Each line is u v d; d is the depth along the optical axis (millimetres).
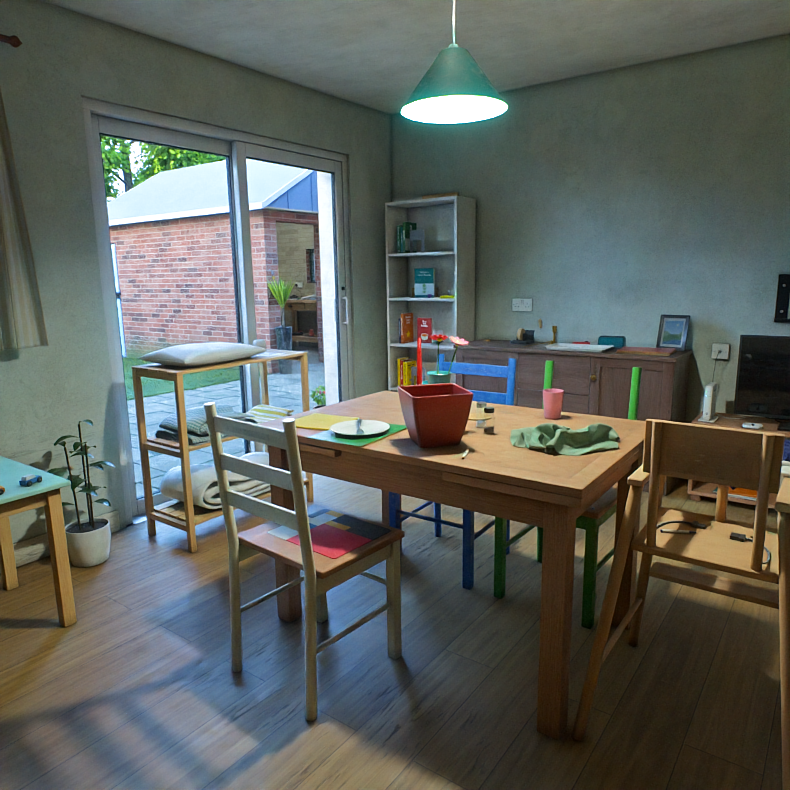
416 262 4705
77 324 2918
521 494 1604
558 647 1655
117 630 2280
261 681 1978
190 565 2786
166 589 2575
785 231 3326
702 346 3658
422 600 2453
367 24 2972
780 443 1397
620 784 1557
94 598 2512
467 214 4266
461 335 4365
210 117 3391
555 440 1792
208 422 1849
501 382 4021
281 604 2320
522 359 3899
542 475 1608
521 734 1732
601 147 3808
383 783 1573
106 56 2903
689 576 1955
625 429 2059
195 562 2815
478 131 4265
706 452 1491
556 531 1602
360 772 1609
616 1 2766
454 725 1771
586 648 2122
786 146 3262
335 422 2207
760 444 1421
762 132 3314
